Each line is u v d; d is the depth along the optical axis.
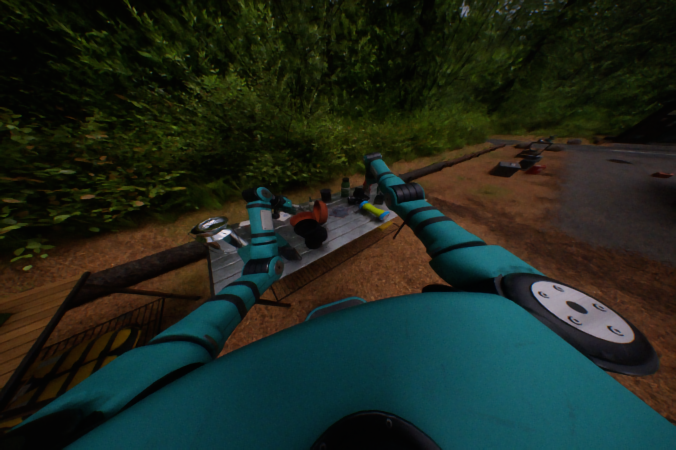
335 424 0.057
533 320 0.087
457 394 0.063
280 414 0.059
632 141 7.477
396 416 0.058
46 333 0.419
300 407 0.060
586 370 0.069
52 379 0.575
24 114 2.141
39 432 0.087
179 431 0.056
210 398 0.062
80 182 1.215
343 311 0.094
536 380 0.067
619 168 3.840
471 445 0.053
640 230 1.711
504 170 3.210
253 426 0.057
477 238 0.206
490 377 0.067
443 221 0.246
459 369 0.070
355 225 0.815
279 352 0.075
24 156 1.099
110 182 1.204
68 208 1.201
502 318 0.087
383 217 0.804
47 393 0.521
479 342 0.078
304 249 0.666
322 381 0.066
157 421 0.058
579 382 0.066
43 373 0.564
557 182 3.005
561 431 0.056
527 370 0.069
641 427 0.056
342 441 0.053
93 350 0.621
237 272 0.567
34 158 1.111
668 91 8.628
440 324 0.085
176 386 0.066
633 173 3.488
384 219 0.863
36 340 0.405
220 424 0.057
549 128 11.289
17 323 0.440
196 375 0.069
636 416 0.059
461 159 4.220
